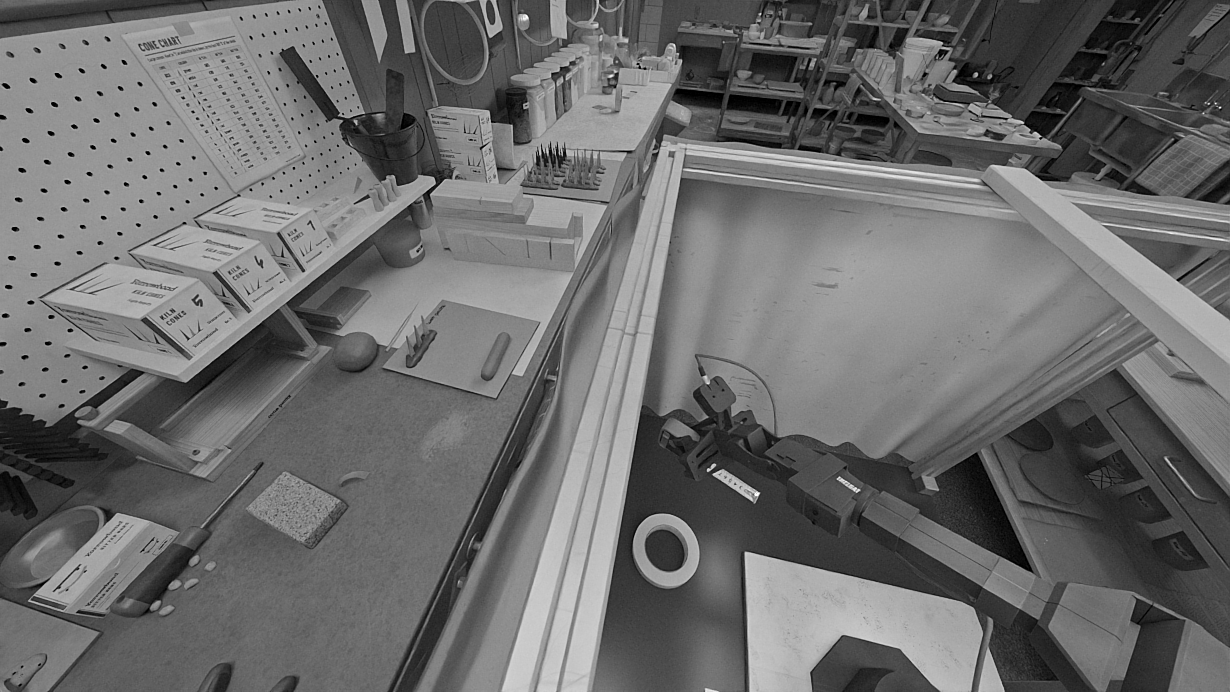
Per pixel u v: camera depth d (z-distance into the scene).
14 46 0.419
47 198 0.464
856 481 0.418
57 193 0.471
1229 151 2.140
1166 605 1.091
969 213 0.417
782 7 4.846
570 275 0.935
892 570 0.688
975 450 0.699
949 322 0.580
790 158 0.435
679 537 0.709
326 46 0.768
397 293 0.866
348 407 0.656
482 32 0.979
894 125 5.120
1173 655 0.252
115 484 0.552
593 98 1.987
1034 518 1.255
